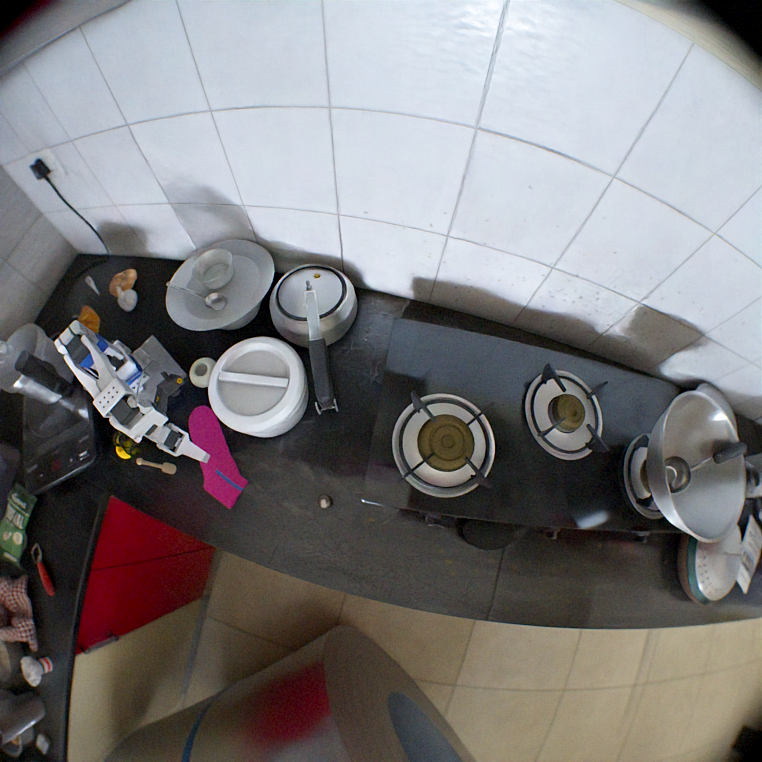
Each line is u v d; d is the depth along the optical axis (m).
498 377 0.531
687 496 0.400
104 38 0.203
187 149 0.413
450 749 0.719
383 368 0.633
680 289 0.396
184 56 0.254
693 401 0.394
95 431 0.531
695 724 0.802
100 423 0.571
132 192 0.519
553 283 0.517
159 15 0.191
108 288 0.718
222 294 0.566
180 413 0.597
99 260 0.752
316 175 0.443
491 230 0.459
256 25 0.221
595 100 0.220
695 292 0.384
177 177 0.476
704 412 0.394
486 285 0.584
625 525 0.440
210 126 0.369
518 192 0.379
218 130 0.376
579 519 0.447
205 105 0.333
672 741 0.790
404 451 0.486
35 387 0.468
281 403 0.497
